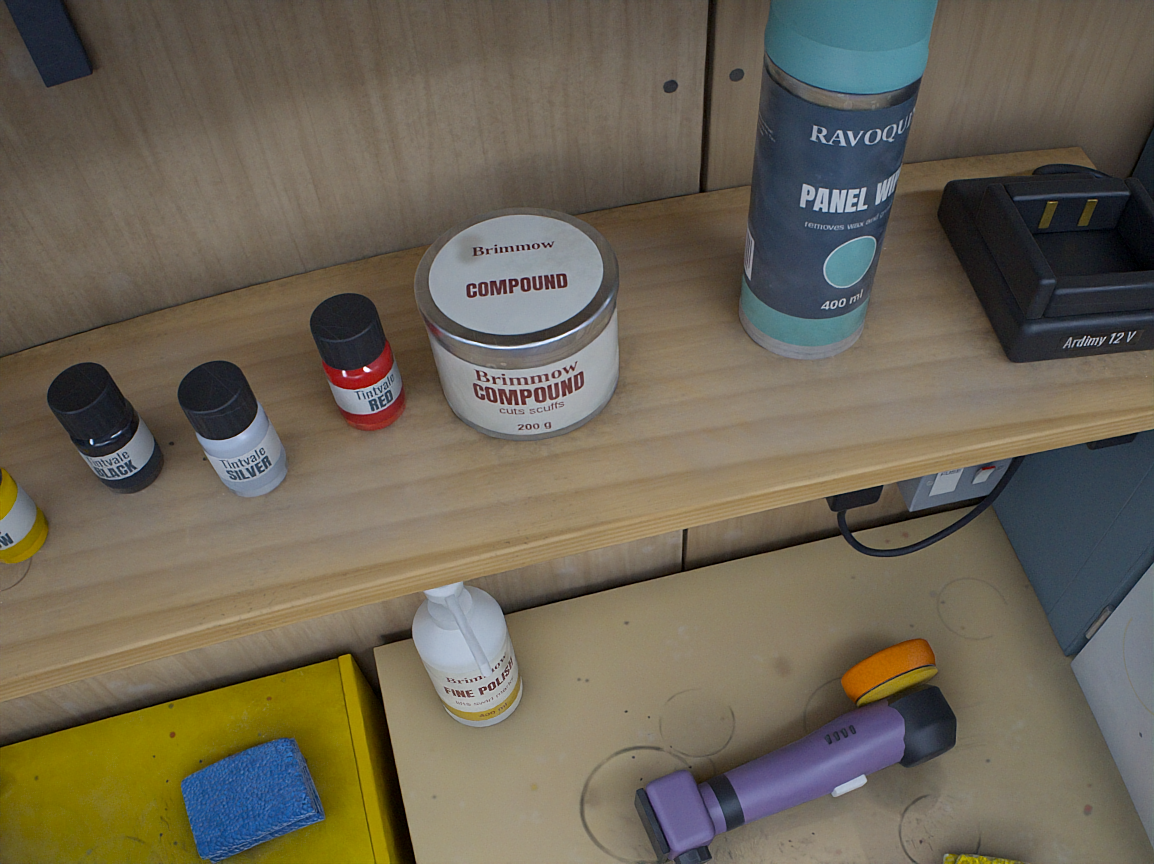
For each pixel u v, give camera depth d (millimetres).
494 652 768
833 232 436
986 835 844
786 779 800
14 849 814
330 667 889
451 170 506
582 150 518
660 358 512
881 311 530
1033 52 525
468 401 469
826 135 389
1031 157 589
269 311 522
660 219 553
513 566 478
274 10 396
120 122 418
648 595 925
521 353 428
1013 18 500
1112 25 516
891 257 547
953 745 830
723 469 485
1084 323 495
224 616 448
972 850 838
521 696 883
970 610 928
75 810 830
